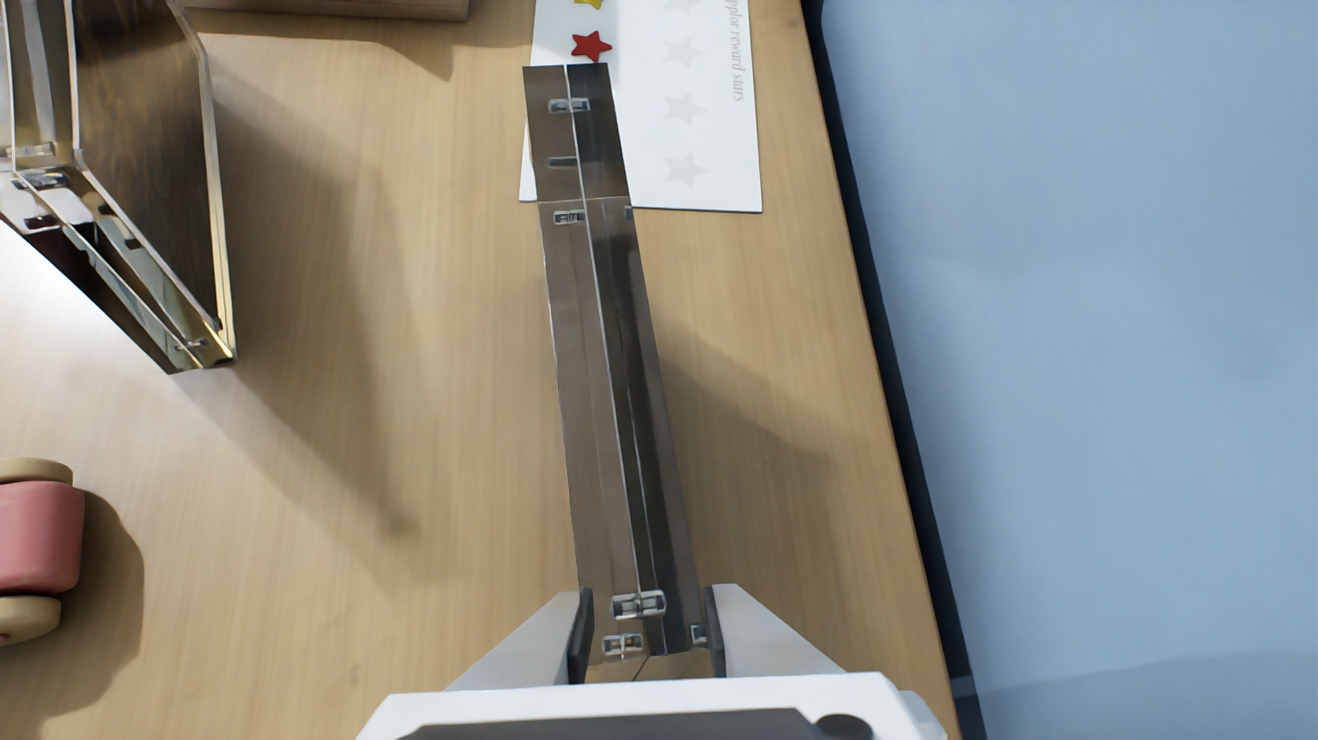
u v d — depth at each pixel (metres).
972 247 0.276
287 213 0.329
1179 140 0.184
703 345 0.314
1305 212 0.156
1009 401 0.255
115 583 0.260
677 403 0.302
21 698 0.245
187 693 0.247
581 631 0.155
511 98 0.365
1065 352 0.226
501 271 0.323
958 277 0.286
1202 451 0.179
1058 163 0.228
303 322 0.307
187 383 0.293
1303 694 0.162
